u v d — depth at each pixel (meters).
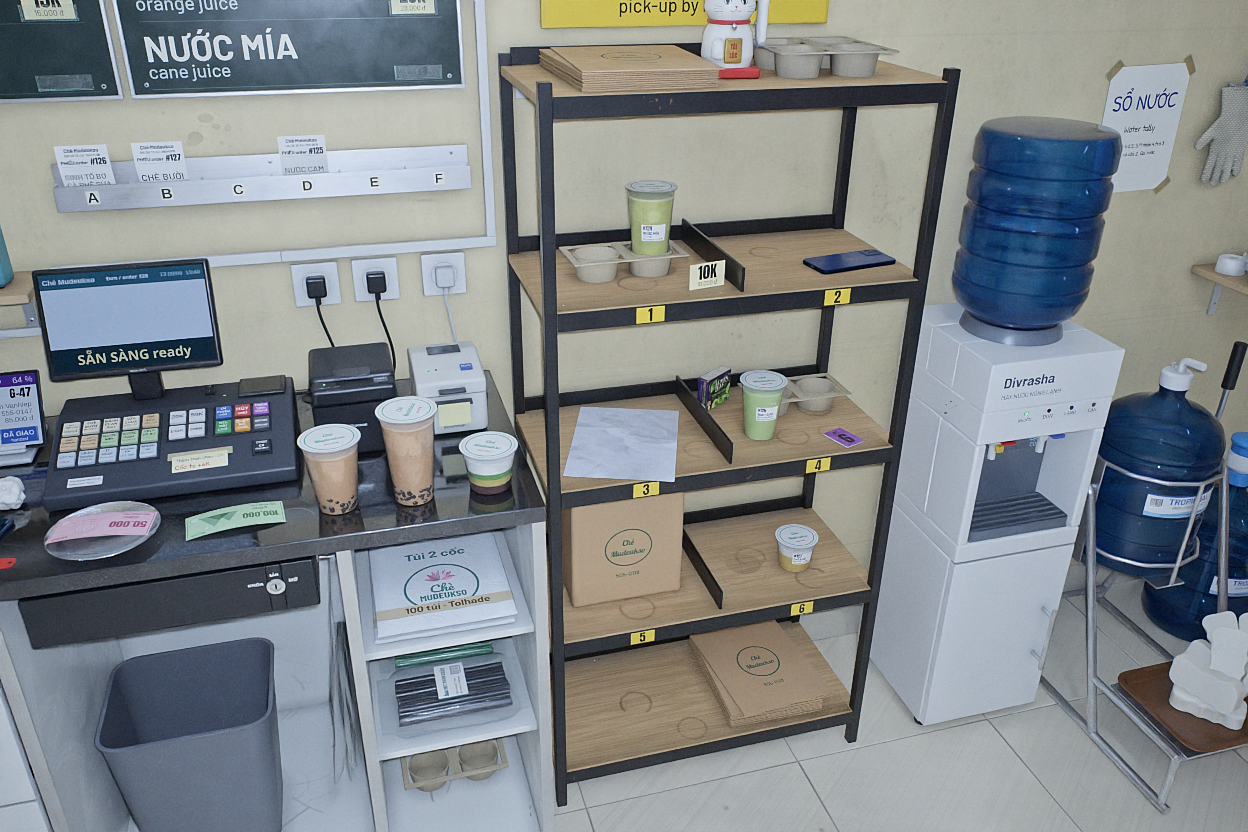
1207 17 2.192
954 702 2.372
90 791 1.791
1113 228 2.374
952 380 2.092
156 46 1.643
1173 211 2.402
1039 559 2.235
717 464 1.937
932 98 1.694
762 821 2.169
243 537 1.519
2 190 1.689
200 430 1.685
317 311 1.903
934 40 2.038
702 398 2.132
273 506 1.592
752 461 1.949
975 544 2.160
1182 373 2.242
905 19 2.001
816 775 2.286
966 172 2.195
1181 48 2.209
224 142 1.752
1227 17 2.206
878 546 2.119
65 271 1.634
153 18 1.624
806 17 1.928
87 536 1.472
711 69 1.583
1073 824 2.172
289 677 2.266
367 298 1.934
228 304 1.876
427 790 2.091
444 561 1.882
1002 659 2.351
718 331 2.197
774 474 1.955
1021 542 2.194
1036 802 2.224
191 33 1.649
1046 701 2.509
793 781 2.269
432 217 1.911
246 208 1.810
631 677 2.423
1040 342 2.041
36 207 1.714
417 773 2.135
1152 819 2.186
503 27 1.797
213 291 1.711
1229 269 2.419
